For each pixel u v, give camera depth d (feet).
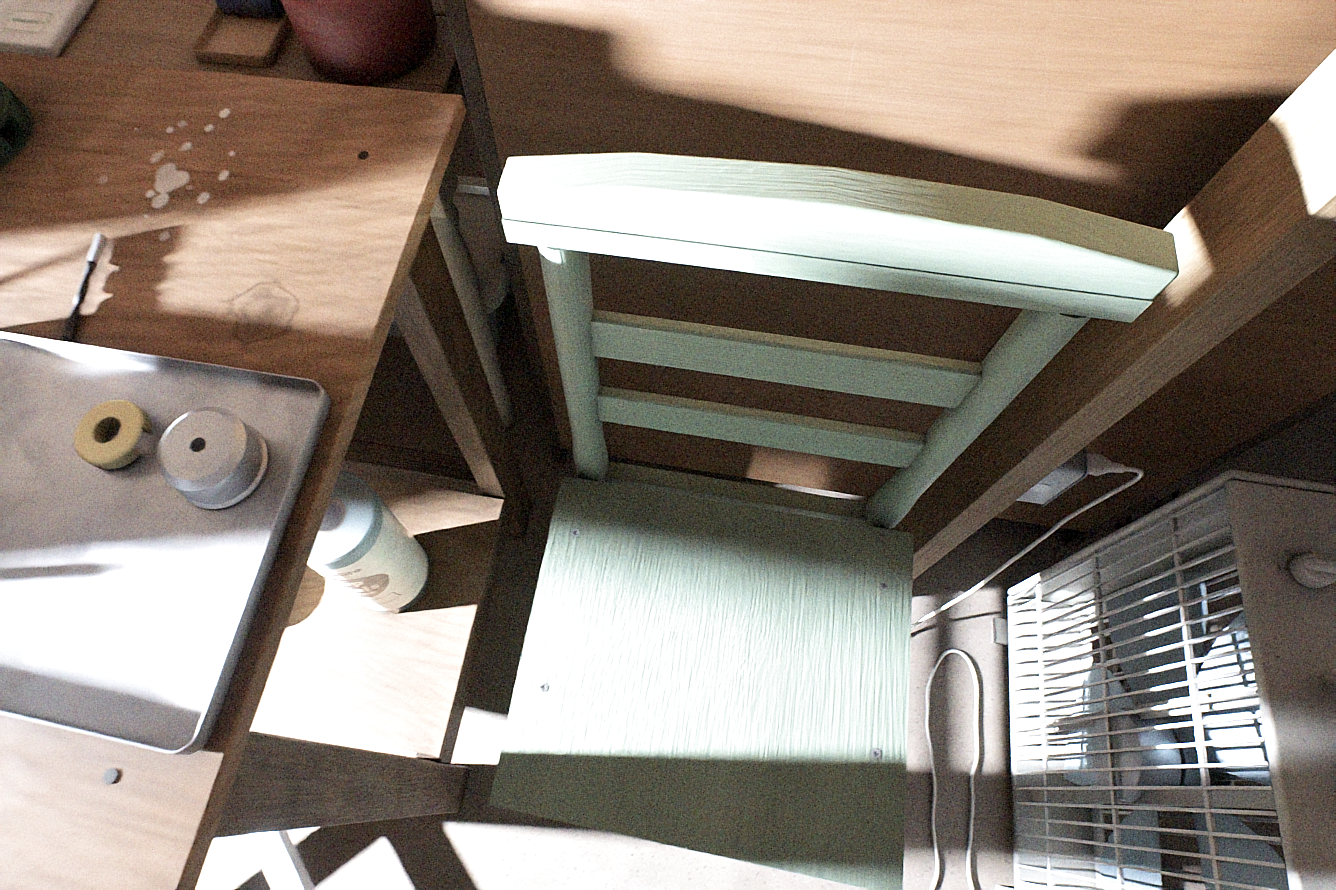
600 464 2.901
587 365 2.239
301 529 1.504
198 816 1.297
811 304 2.738
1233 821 2.557
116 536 1.513
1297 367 2.518
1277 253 1.563
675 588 2.766
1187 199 2.007
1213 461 3.140
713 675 2.633
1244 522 2.474
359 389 1.651
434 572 3.620
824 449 2.473
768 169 1.519
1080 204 2.092
